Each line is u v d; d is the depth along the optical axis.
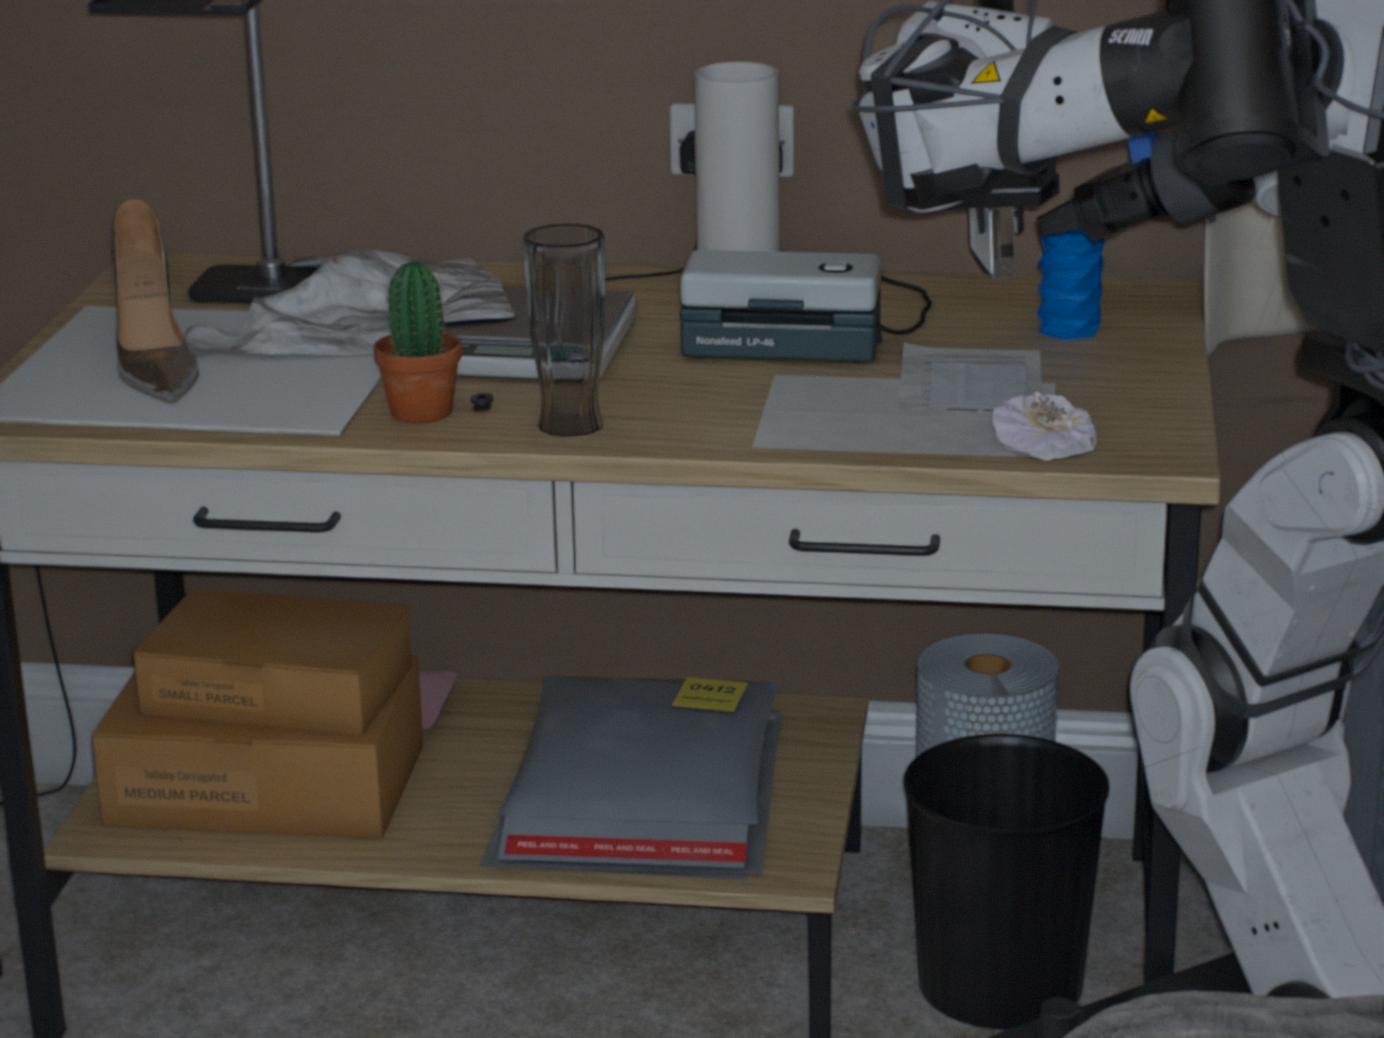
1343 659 2.582
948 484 2.709
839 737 3.373
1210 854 2.641
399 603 3.563
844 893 3.422
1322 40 2.137
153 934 3.360
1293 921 2.582
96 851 3.146
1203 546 3.385
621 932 3.347
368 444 2.789
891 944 3.312
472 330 3.010
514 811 3.148
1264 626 2.527
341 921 3.381
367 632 3.199
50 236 3.429
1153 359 2.982
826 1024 3.109
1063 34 2.197
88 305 3.210
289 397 2.903
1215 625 2.590
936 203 2.275
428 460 2.773
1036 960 3.100
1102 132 2.177
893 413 2.845
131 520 2.874
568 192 3.317
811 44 3.208
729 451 2.756
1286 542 2.429
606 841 3.105
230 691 3.152
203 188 3.377
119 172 3.383
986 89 2.200
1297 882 2.596
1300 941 2.578
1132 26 2.151
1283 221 2.297
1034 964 3.102
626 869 3.082
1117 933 3.326
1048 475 2.691
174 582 3.509
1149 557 2.741
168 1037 3.154
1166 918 2.893
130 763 3.162
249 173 3.361
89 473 2.861
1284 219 2.294
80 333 3.103
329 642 3.176
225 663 3.130
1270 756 2.696
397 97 3.299
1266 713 2.573
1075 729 3.492
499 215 3.340
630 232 3.326
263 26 3.287
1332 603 2.509
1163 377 2.930
